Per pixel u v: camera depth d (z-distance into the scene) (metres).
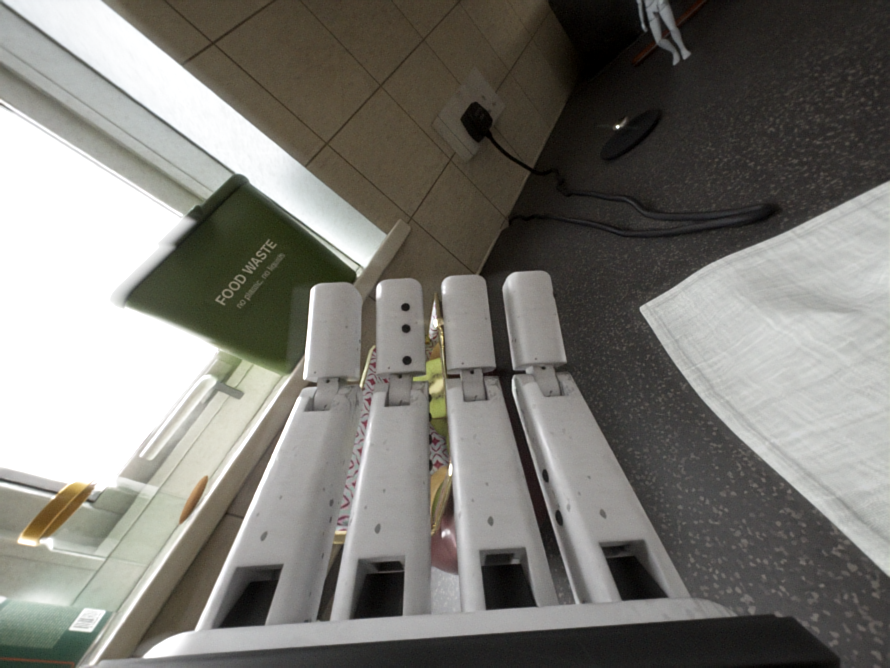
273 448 0.336
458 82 0.531
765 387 0.139
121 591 0.375
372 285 0.394
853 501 0.104
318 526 0.051
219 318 0.321
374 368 0.287
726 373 0.154
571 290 0.293
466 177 0.522
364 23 0.442
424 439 0.063
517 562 0.052
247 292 0.336
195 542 0.280
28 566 0.339
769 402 0.135
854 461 0.108
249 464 0.307
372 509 0.052
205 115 0.377
